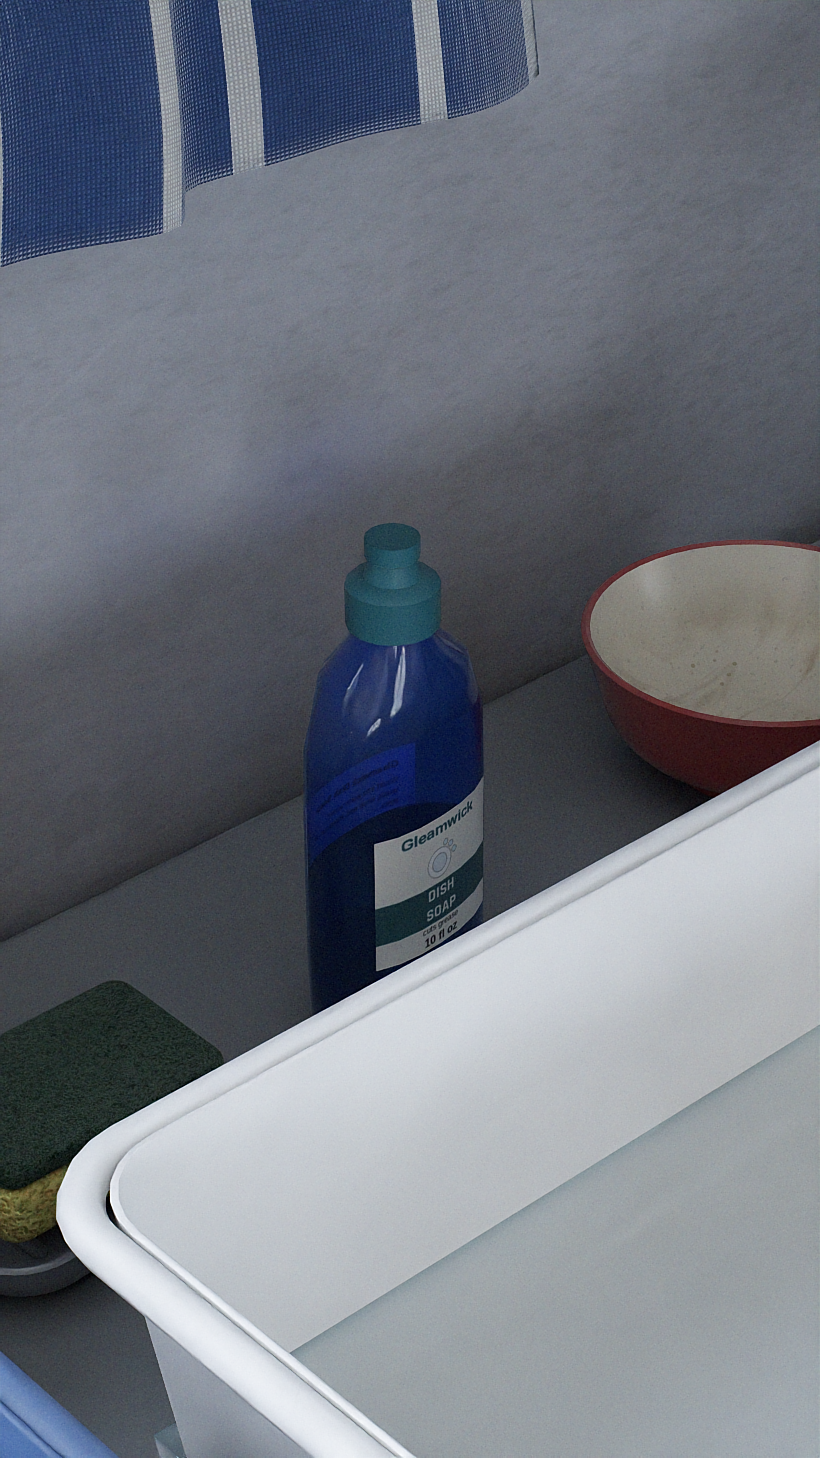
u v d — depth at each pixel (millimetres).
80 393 1187
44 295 1155
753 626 1365
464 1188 996
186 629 1277
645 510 1450
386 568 1086
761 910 1056
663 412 1429
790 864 1059
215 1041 1174
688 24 1334
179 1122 902
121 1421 1010
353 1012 945
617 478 1426
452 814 1138
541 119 1296
